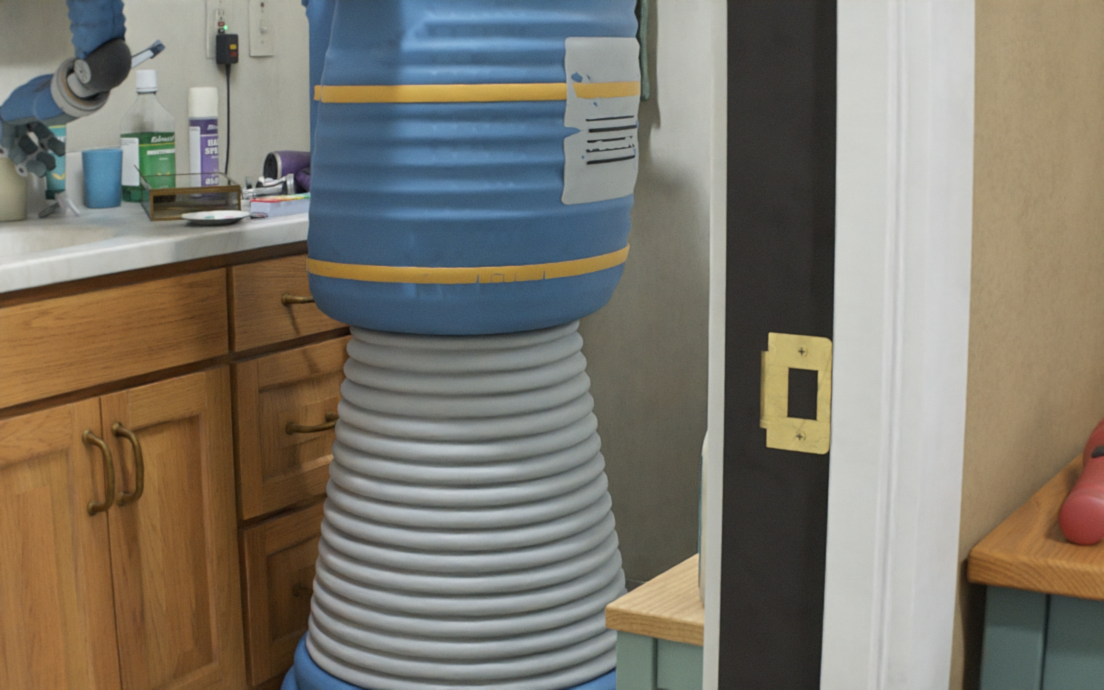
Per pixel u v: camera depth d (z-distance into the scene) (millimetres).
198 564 2365
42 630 2103
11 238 2440
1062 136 1032
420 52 1992
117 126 2870
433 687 2156
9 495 2040
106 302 2157
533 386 2177
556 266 2097
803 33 785
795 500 827
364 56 2031
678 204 2941
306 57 3295
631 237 3000
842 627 813
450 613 2150
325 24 2116
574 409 2240
